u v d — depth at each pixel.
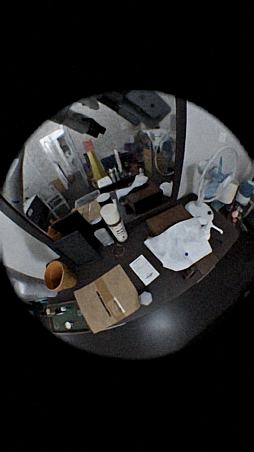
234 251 0.978
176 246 0.378
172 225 0.417
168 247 0.356
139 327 0.736
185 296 0.857
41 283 0.305
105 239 0.461
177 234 0.375
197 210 0.504
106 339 0.661
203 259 0.364
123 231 0.444
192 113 0.230
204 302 0.751
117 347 0.592
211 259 0.353
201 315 0.671
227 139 0.387
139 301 0.299
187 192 0.659
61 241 0.318
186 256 0.376
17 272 0.214
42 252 0.437
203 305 0.734
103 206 0.365
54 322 0.266
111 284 0.386
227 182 0.280
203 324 0.596
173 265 0.345
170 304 0.843
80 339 0.641
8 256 0.301
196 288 0.877
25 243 0.335
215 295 0.755
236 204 0.789
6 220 0.213
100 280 0.402
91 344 0.608
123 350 0.564
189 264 0.367
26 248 0.355
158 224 0.433
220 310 0.624
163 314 0.789
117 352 0.547
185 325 0.652
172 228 0.378
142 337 0.655
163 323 0.724
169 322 0.718
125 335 0.688
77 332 0.238
